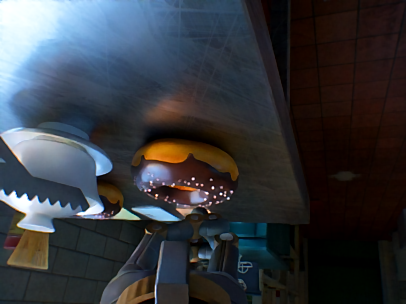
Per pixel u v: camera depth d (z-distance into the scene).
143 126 0.293
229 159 0.305
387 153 2.328
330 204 3.539
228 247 0.227
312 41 1.432
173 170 0.284
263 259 1.470
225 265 0.209
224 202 0.490
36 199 0.268
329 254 5.091
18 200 0.271
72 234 1.092
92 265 1.176
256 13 0.196
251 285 1.543
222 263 0.211
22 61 0.223
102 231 1.235
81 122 0.297
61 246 1.047
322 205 3.501
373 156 2.393
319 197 3.359
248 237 1.263
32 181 0.113
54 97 0.262
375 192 3.075
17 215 0.664
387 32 1.349
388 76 1.591
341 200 3.382
